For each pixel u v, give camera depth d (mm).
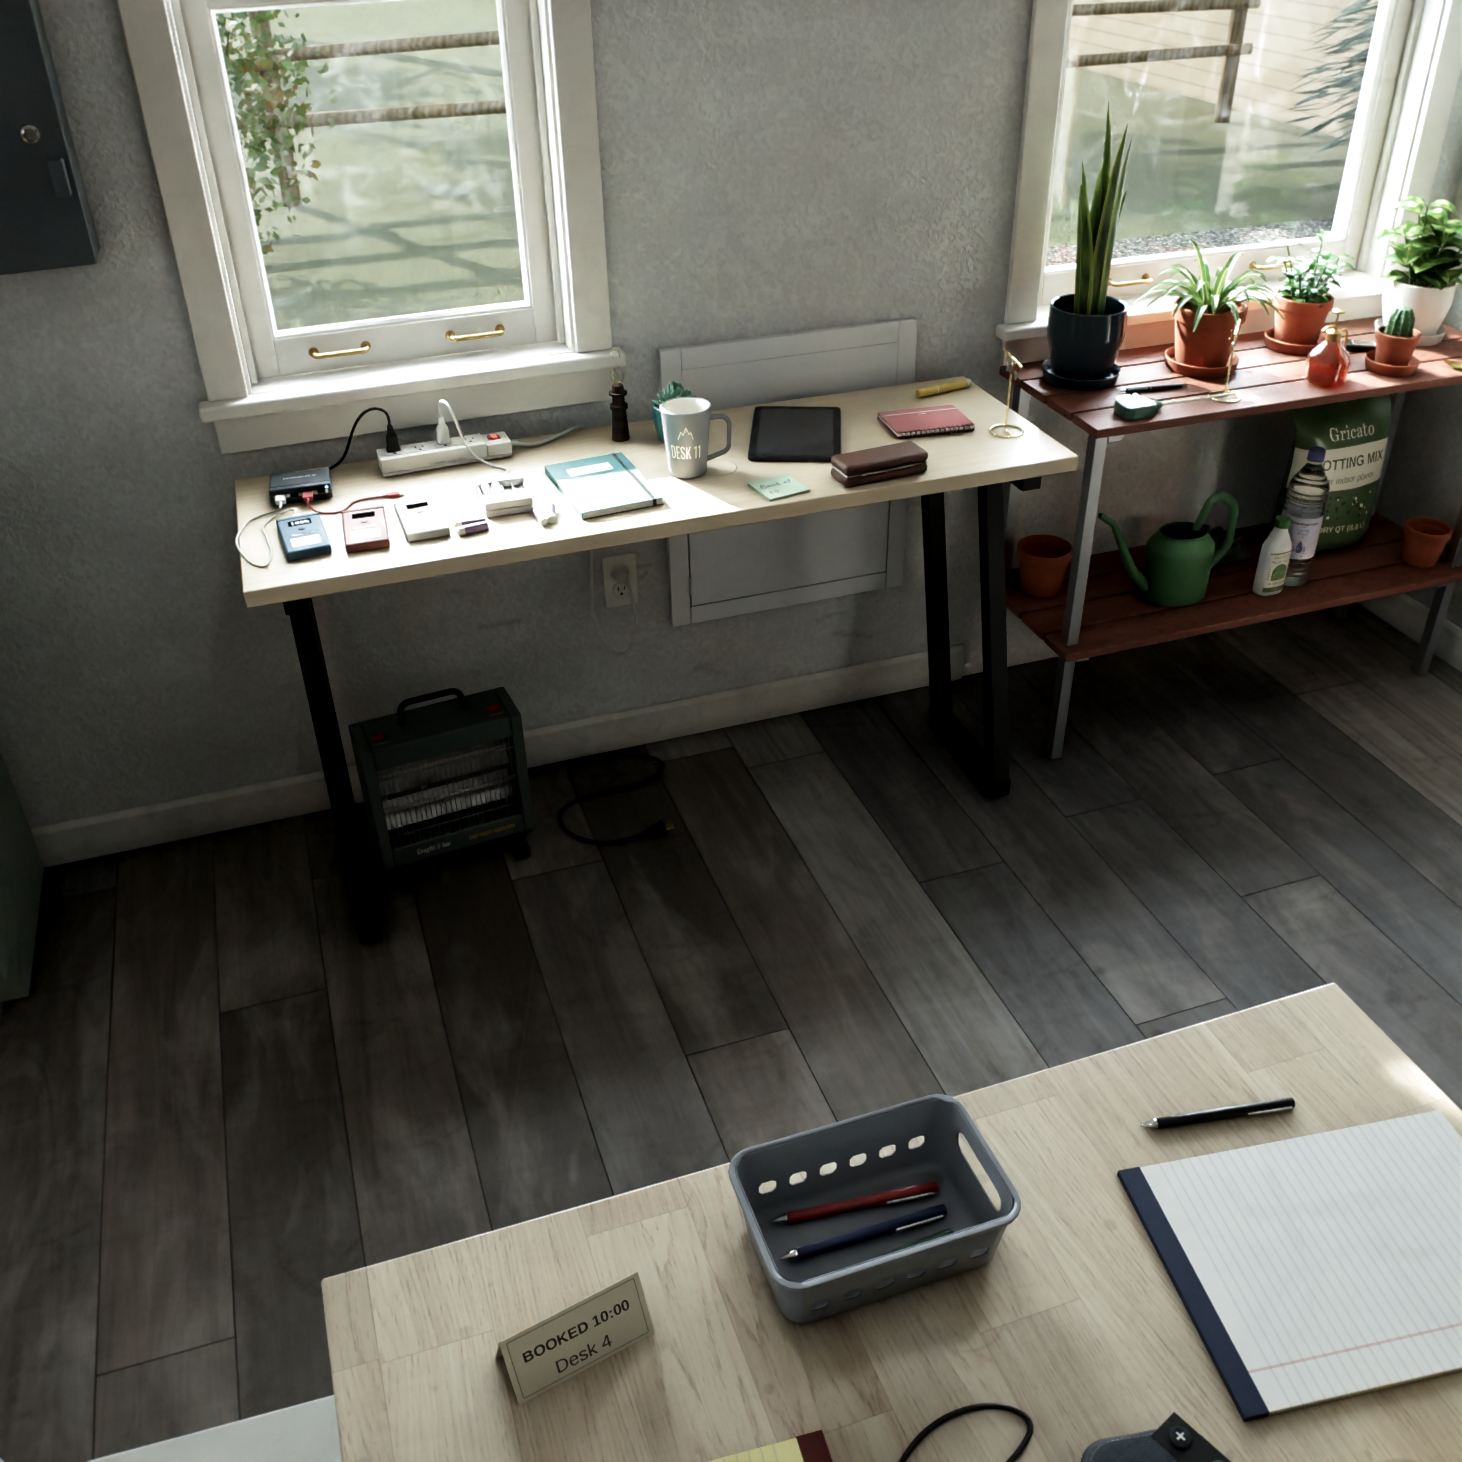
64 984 2356
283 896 2543
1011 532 2861
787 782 2814
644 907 2501
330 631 2570
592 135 2230
